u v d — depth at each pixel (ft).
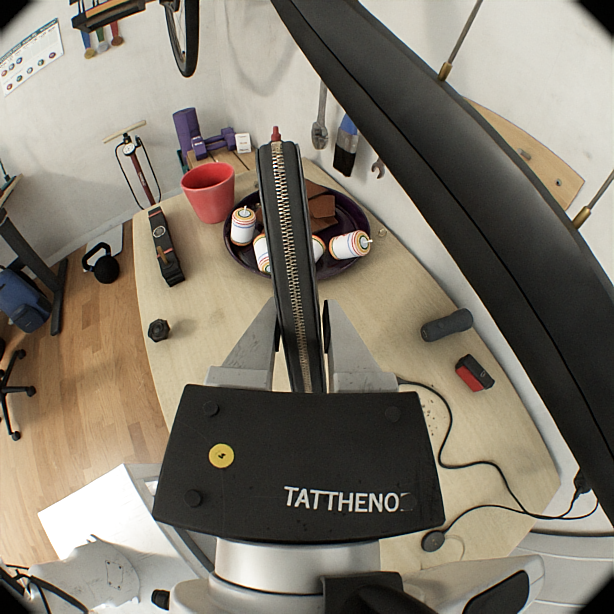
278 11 0.288
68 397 2.595
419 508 0.195
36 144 2.034
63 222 3.552
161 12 1.575
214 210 1.455
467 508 0.736
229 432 0.263
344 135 1.316
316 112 1.699
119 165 3.558
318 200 1.549
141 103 2.873
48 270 3.102
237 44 2.101
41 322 3.040
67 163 2.786
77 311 3.366
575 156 0.414
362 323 1.219
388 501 0.205
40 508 1.487
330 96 1.451
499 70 0.473
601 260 0.471
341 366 0.396
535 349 0.225
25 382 2.559
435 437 0.930
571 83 0.245
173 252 1.297
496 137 0.194
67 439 2.264
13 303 2.435
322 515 0.196
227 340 1.160
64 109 1.987
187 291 1.299
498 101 0.577
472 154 0.222
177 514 0.180
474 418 0.960
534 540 0.746
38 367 2.750
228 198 1.451
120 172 3.681
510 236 0.222
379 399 0.305
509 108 0.555
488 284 0.269
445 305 1.282
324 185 1.821
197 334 1.171
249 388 0.348
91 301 3.478
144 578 0.741
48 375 2.713
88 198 3.611
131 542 0.888
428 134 0.255
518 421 0.925
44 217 3.141
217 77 3.194
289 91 1.840
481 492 0.766
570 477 0.661
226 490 0.210
